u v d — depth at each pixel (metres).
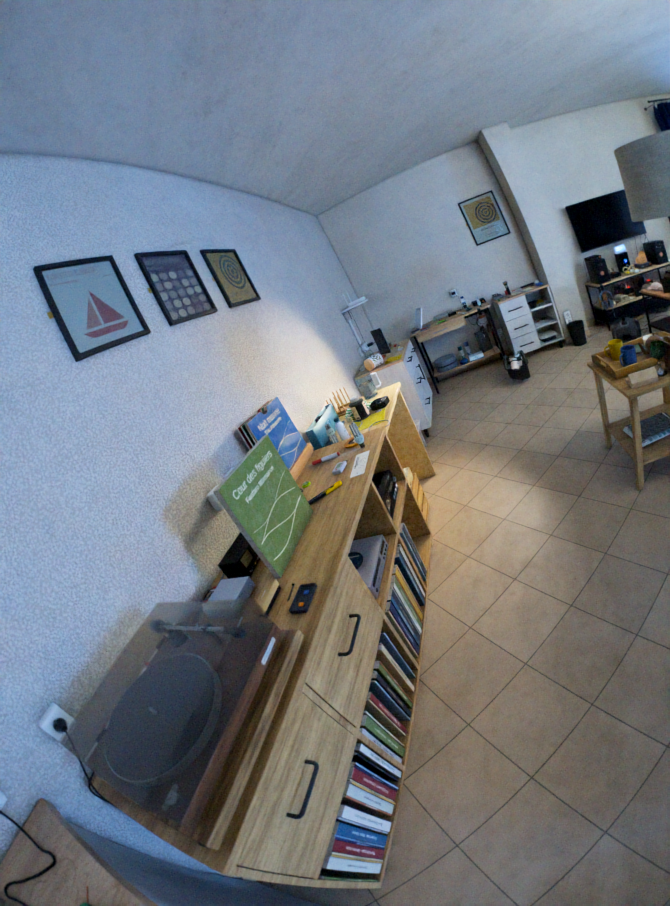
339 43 0.982
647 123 2.146
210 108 1.134
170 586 0.972
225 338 1.612
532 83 1.724
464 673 1.167
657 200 0.648
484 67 1.429
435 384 3.957
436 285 3.881
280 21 0.744
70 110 0.686
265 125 1.492
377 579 1.160
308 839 0.441
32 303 0.770
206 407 1.372
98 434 0.909
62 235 0.885
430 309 4.031
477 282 3.740
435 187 3.345
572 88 1.844
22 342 0.730
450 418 3.281
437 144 2.790
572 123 2.511
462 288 3.819
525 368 3.035
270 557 0.960
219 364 1.520
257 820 0.389
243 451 1.499
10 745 0.387
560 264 3.088
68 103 0.650
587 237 3.029
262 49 0.876
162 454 1.111
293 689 0.602
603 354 1.599
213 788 0.395
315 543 1.049
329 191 3.130
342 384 2.783
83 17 0.363
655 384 1.179
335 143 2.080
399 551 1.378
